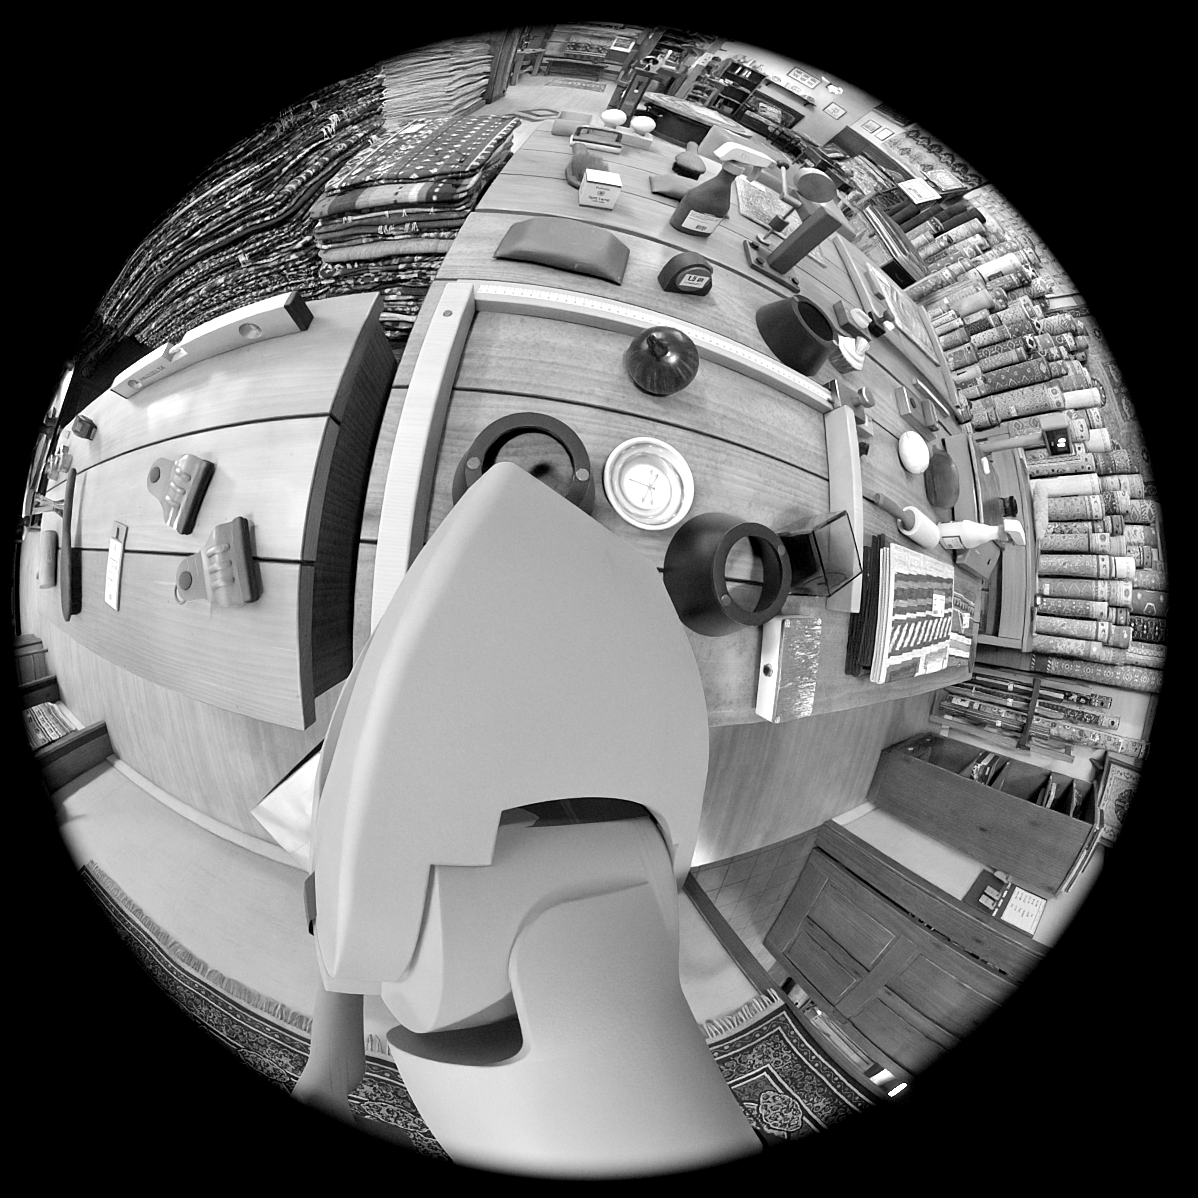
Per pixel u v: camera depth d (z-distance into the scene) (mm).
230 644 229
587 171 270
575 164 280
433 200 343
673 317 359
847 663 444
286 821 327
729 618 322
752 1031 400
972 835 826
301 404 234
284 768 948
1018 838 500
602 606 73
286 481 238
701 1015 538
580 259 295
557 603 63
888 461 467
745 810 1427
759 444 391
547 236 274
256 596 229
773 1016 444
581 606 68
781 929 1545
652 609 90
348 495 351
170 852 432
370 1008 396
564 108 884
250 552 226
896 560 370
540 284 317
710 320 370
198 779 802
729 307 377
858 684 462
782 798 1484
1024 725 1021
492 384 316
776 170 639
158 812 555
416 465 260
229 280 330
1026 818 508
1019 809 583
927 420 464
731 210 399
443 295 249
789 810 1510
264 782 918
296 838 330
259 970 286
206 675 219
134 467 157
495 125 268
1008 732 1256
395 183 285
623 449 330
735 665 396
